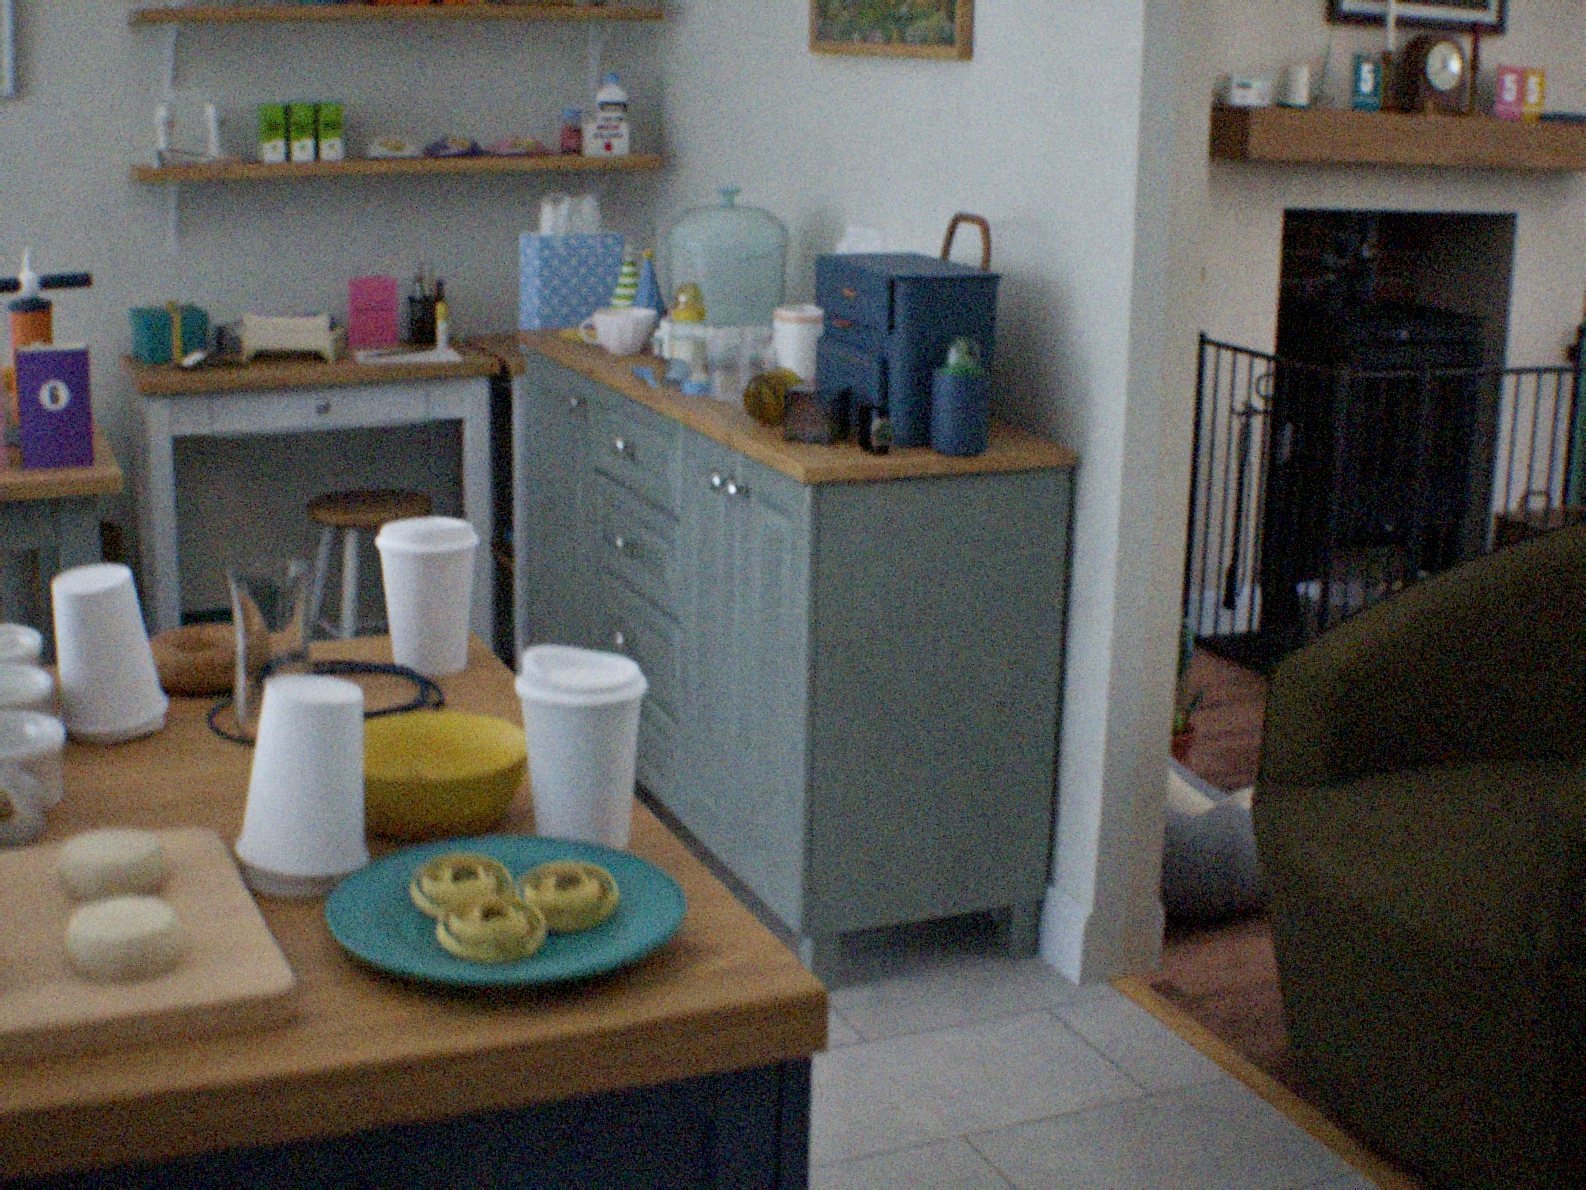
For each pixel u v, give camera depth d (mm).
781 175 4064
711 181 4408
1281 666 2862
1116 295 2990
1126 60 2903
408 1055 1038
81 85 4172
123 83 4206
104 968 1052
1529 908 2393
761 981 1132
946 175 3435
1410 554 4596
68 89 4164
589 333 4082
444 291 4596
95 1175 1006
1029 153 3179
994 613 3132
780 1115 1160
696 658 3460
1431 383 4508
